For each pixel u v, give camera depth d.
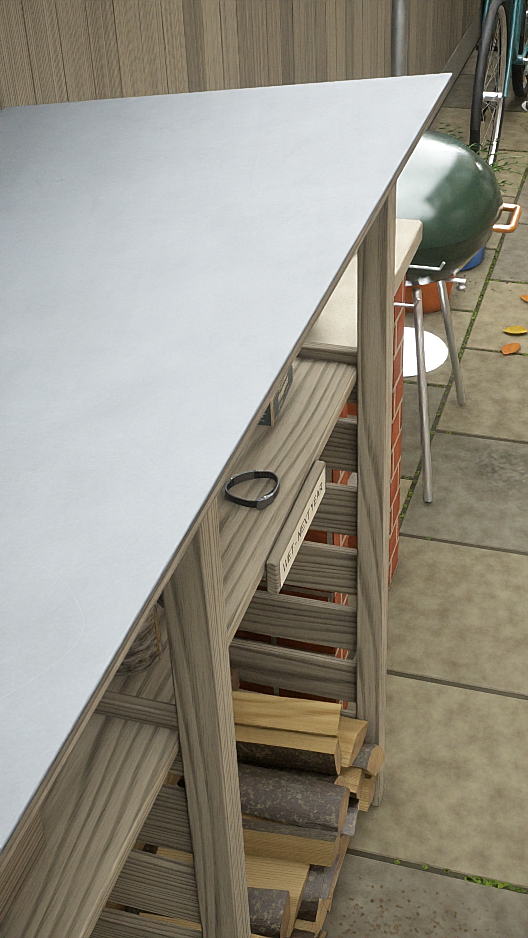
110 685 1.288
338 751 2.073
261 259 1.194
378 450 1.851
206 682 1.161
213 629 1.130
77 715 0.699
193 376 1.016
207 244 1.249
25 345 1.120
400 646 2.657
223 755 1.222
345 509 1.962
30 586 0.808
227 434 0.929
